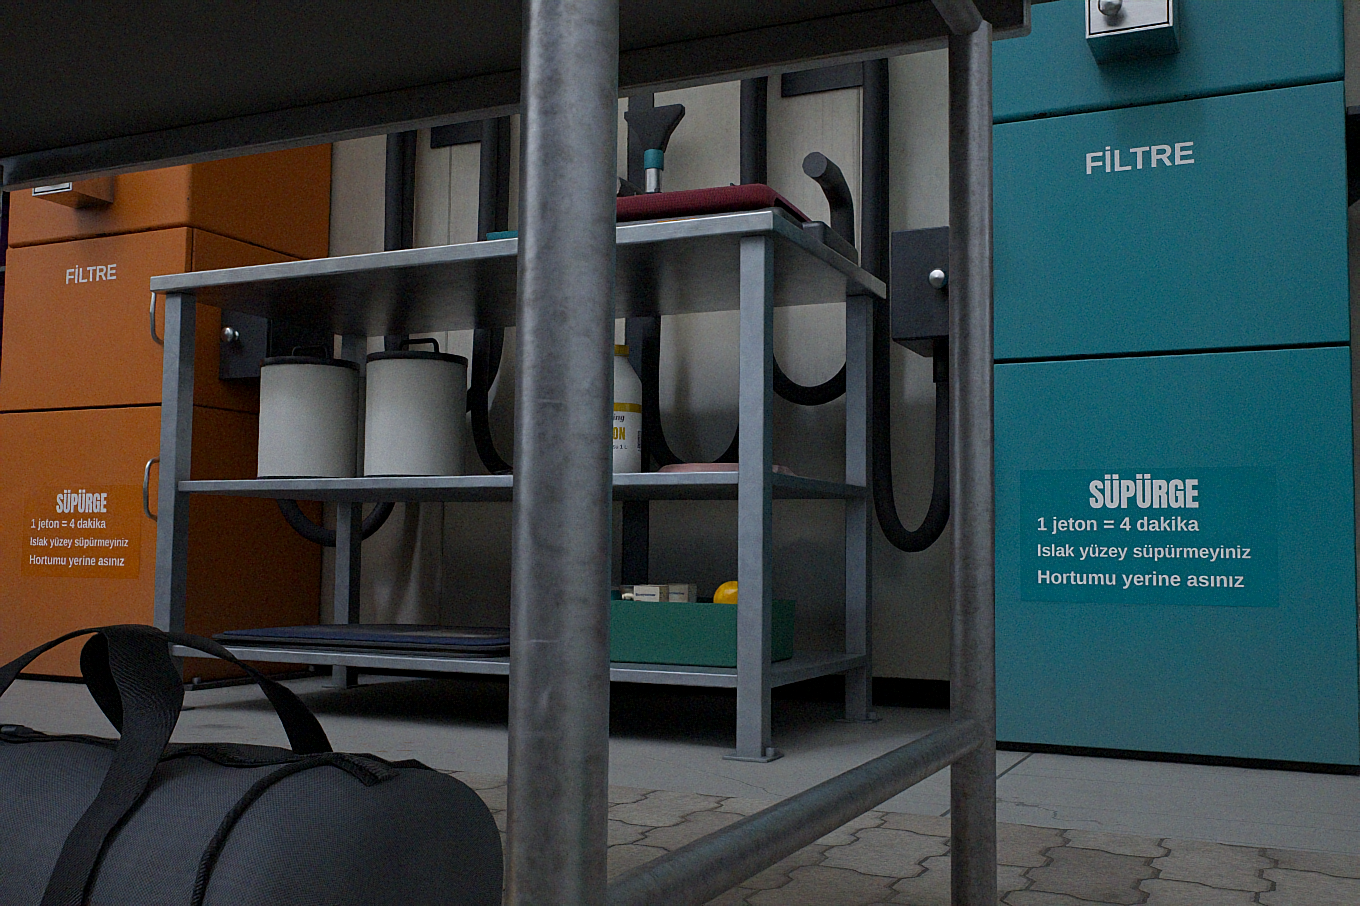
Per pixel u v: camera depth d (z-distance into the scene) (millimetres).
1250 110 1942
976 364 643
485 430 2903
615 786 1700
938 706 2637
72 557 2907
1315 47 1911
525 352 289
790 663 2171
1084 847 1373
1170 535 1950
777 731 2242
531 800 281
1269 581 1890
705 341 2801
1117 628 1973
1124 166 2013
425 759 1903
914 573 2578
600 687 286
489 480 2164
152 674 672
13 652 2967
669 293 2437
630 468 2270
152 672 674
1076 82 2052
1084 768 1885
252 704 2548
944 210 2600
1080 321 2026
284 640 2367
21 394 3011
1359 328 2276
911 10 722
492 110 837
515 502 291
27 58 822
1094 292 2020
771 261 1998
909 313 2246
